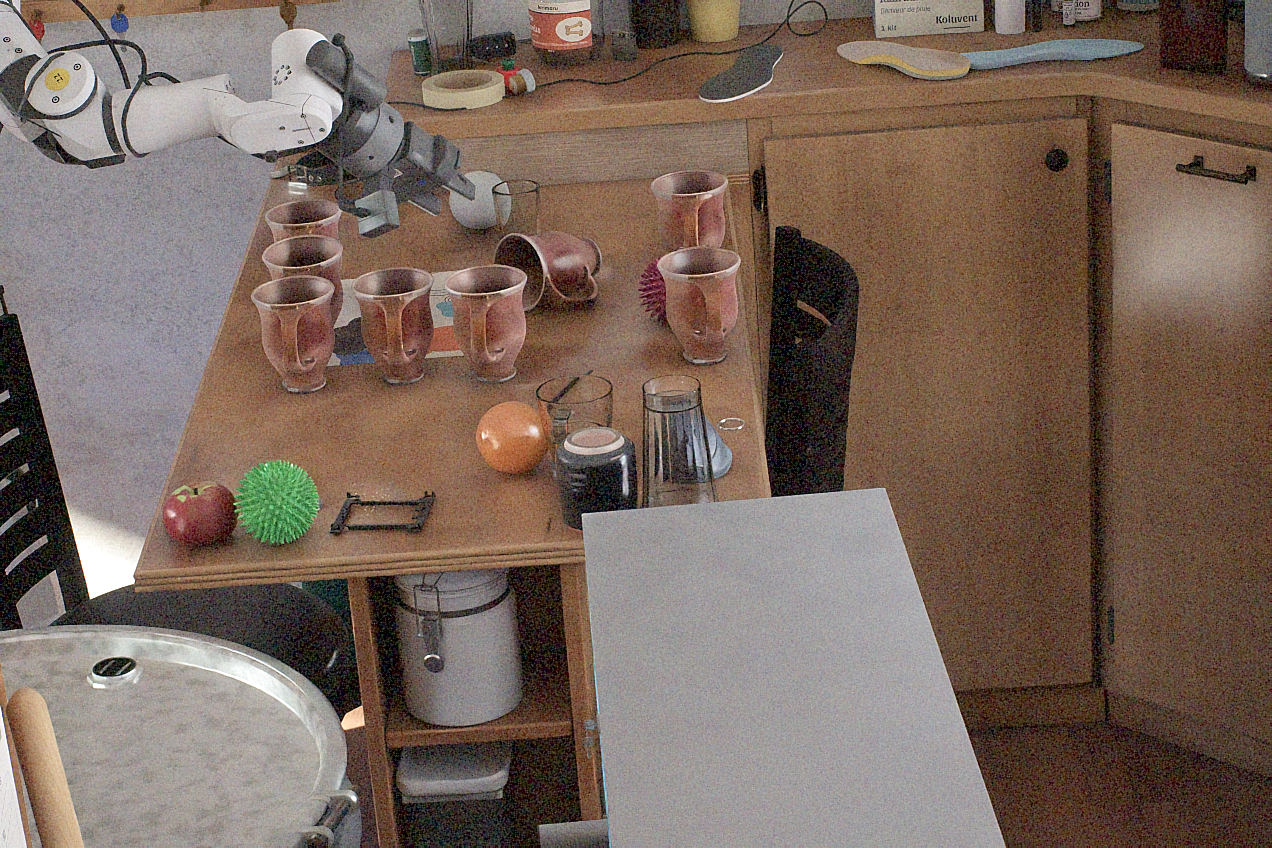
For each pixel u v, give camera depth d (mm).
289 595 3415
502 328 3187
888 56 3879
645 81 3927
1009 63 3860
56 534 3470
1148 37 3956
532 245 3395
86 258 4291
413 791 3016
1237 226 3724
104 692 2744
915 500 4052
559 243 3428
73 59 3138
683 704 2114
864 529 2374
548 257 3404
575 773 3192
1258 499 3845
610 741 2070
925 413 4001
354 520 2906
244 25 4158
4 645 2810
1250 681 3957
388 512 2919
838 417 3256
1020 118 3859
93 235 4278
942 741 2037
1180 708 4063
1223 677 3989
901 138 3847
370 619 2929
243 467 3054
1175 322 3847
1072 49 3893
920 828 1929
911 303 3938
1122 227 3858
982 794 1965
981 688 4168
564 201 3819
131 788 2567
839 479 3313
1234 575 3916
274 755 2605
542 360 3284
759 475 2940
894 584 2275
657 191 3454
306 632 3326
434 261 3630
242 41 4167
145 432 4400
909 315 3945
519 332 3204
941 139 3849
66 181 4245
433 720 2980
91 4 4023
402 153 3215
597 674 2168
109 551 4476
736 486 2918
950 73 3814
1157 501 3970
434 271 3594
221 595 3417
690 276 3169
